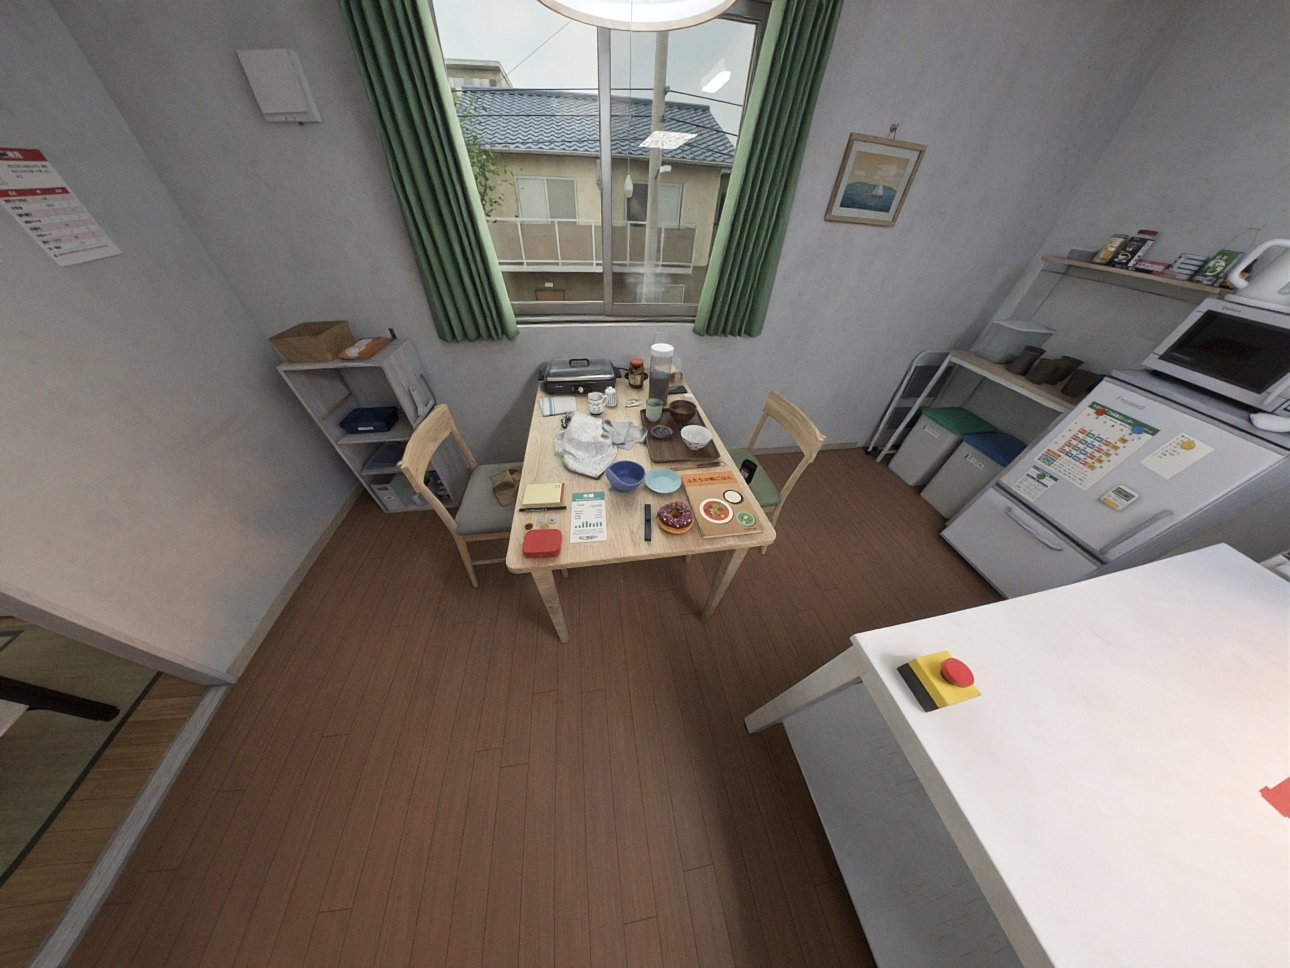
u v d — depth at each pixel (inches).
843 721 35.89
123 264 33.24
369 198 42.61
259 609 47.61
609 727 41.99
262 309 48.94
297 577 54.63
